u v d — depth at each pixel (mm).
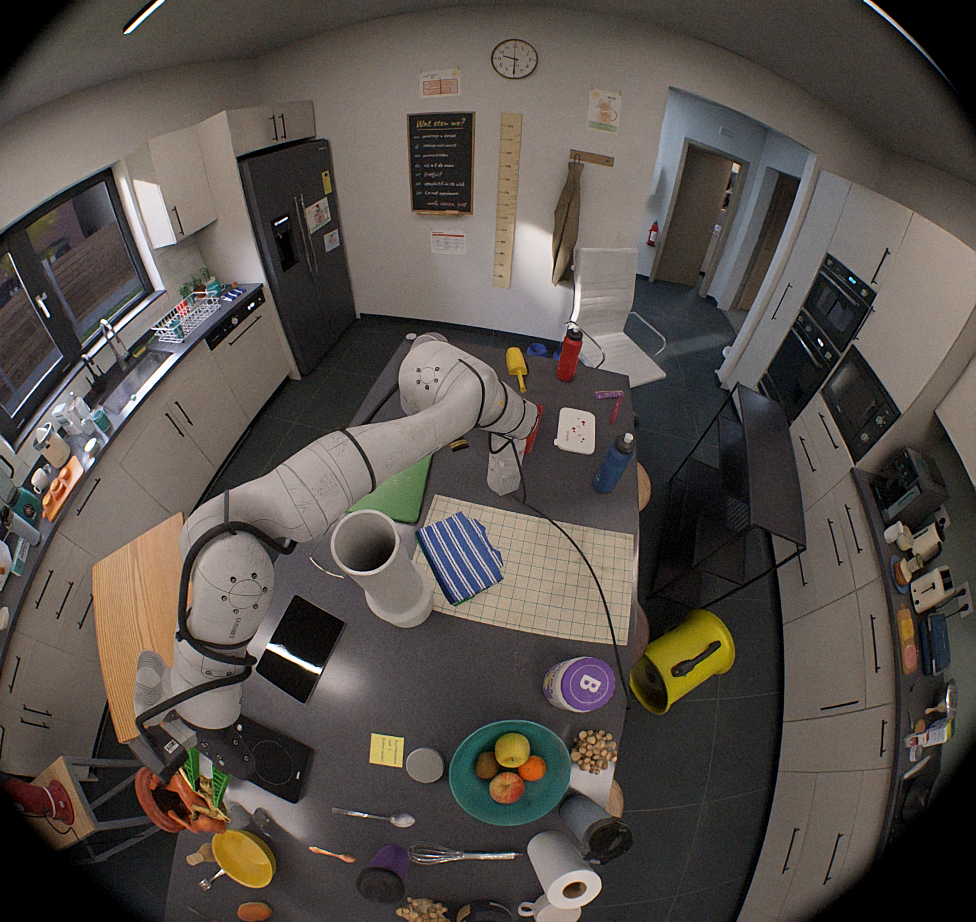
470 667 707
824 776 468
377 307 3168
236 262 1905
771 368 1995
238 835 316
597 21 1014
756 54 711
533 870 351
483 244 2482
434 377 388
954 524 507
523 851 391
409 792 495
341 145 1998
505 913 245
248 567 203
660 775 988
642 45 1058
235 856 265
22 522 597
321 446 288
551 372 1381
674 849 666
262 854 302
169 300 1739
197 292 1758
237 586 193
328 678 663
